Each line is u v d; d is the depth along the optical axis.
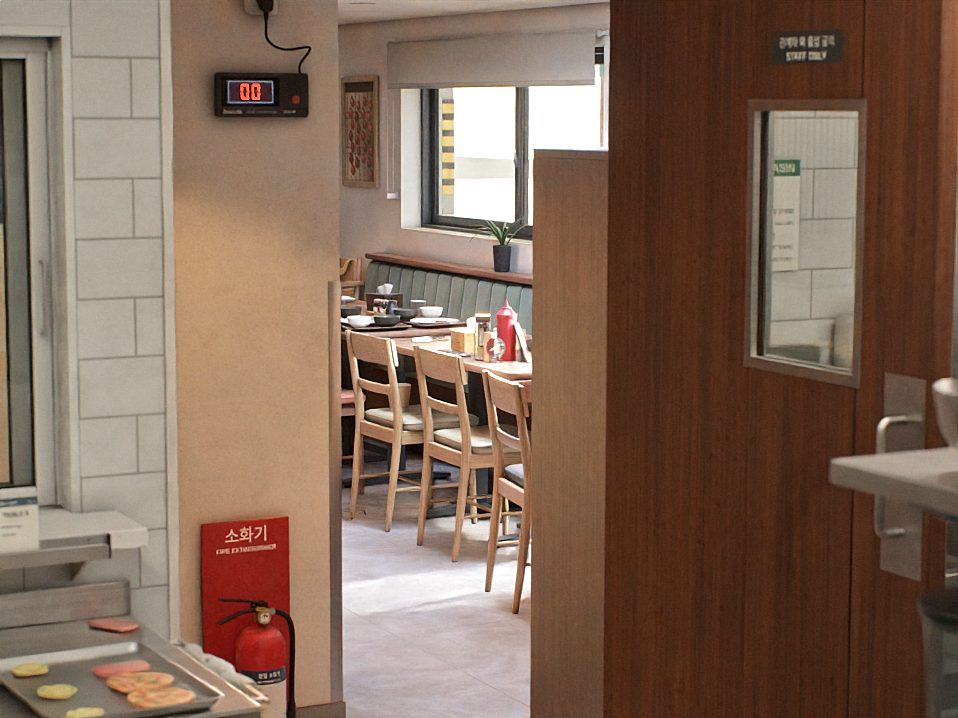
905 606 3.283
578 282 4.461
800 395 3.503
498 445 7.314
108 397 3.469
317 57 5.506
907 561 3.271
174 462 3.531
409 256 11.190
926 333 3.202
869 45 3.289
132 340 3.478
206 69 5.367
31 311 3.466
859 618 3.391
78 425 3.451
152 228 3.473
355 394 8.645
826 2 3.382
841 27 3.350
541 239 4.596
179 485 5.456
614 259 4.021
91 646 3.305
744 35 3.593
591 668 4.500
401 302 10.084
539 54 9.705
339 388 5.638
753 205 3.595
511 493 7.175
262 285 5.504
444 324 9.290
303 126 5.509
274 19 5.439
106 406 3.469
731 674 3.735
